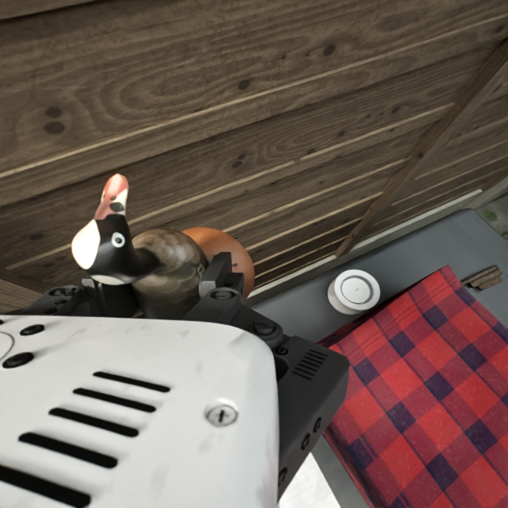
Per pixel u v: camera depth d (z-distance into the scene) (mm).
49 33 140
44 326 72
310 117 280
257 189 358
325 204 503
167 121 212
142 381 52
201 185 300
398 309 303
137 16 149
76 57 153
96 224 90
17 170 192
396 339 296
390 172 505
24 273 291
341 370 76
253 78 212
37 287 311
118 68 166
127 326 74
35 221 242
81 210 255
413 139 427
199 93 203
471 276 422
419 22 235
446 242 452
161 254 115
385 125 355
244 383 54
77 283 365
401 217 860
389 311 300
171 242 121
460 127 418
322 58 223
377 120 337
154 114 202
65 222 259
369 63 245
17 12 127
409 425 267
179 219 339
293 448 57
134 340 66
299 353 83
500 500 245
